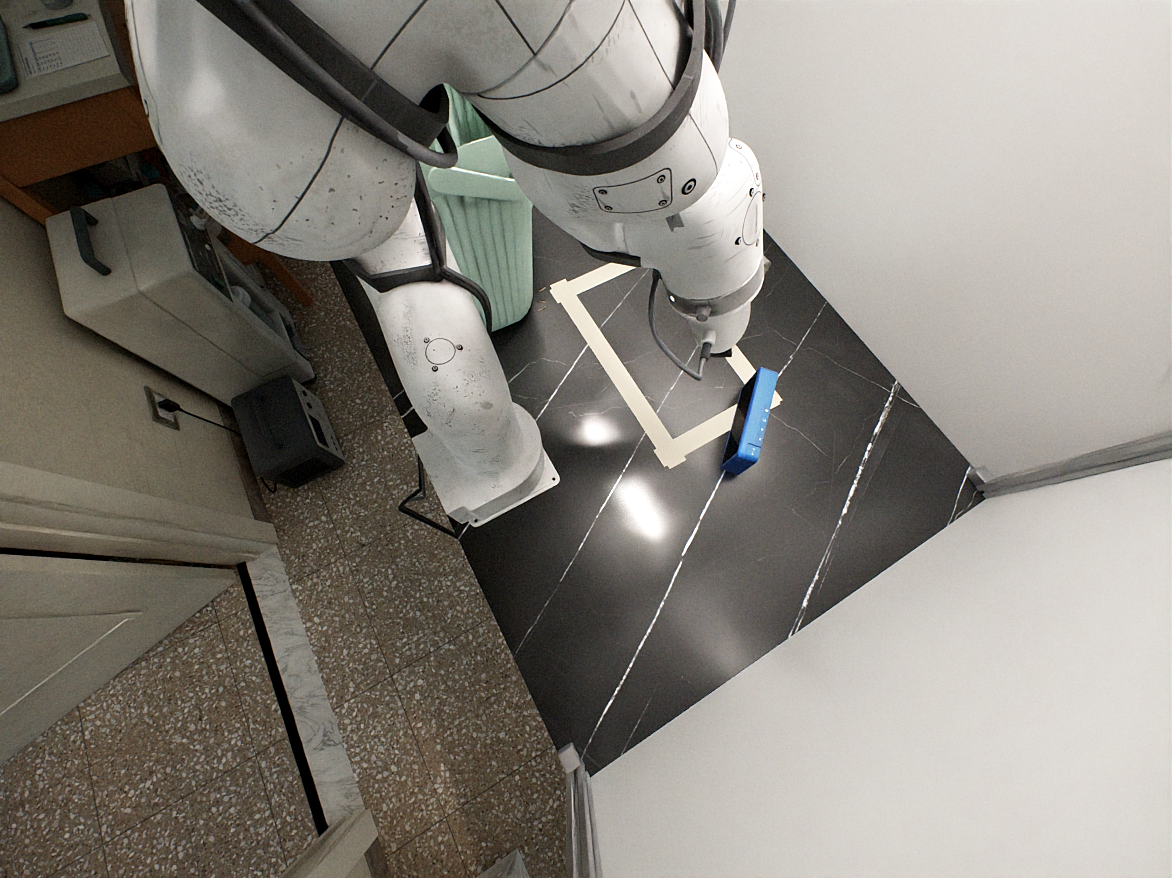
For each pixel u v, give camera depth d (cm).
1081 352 44.1
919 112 46.8
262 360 133.1
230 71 11.4
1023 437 52.6
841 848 21.9
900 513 57.4
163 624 122.0
